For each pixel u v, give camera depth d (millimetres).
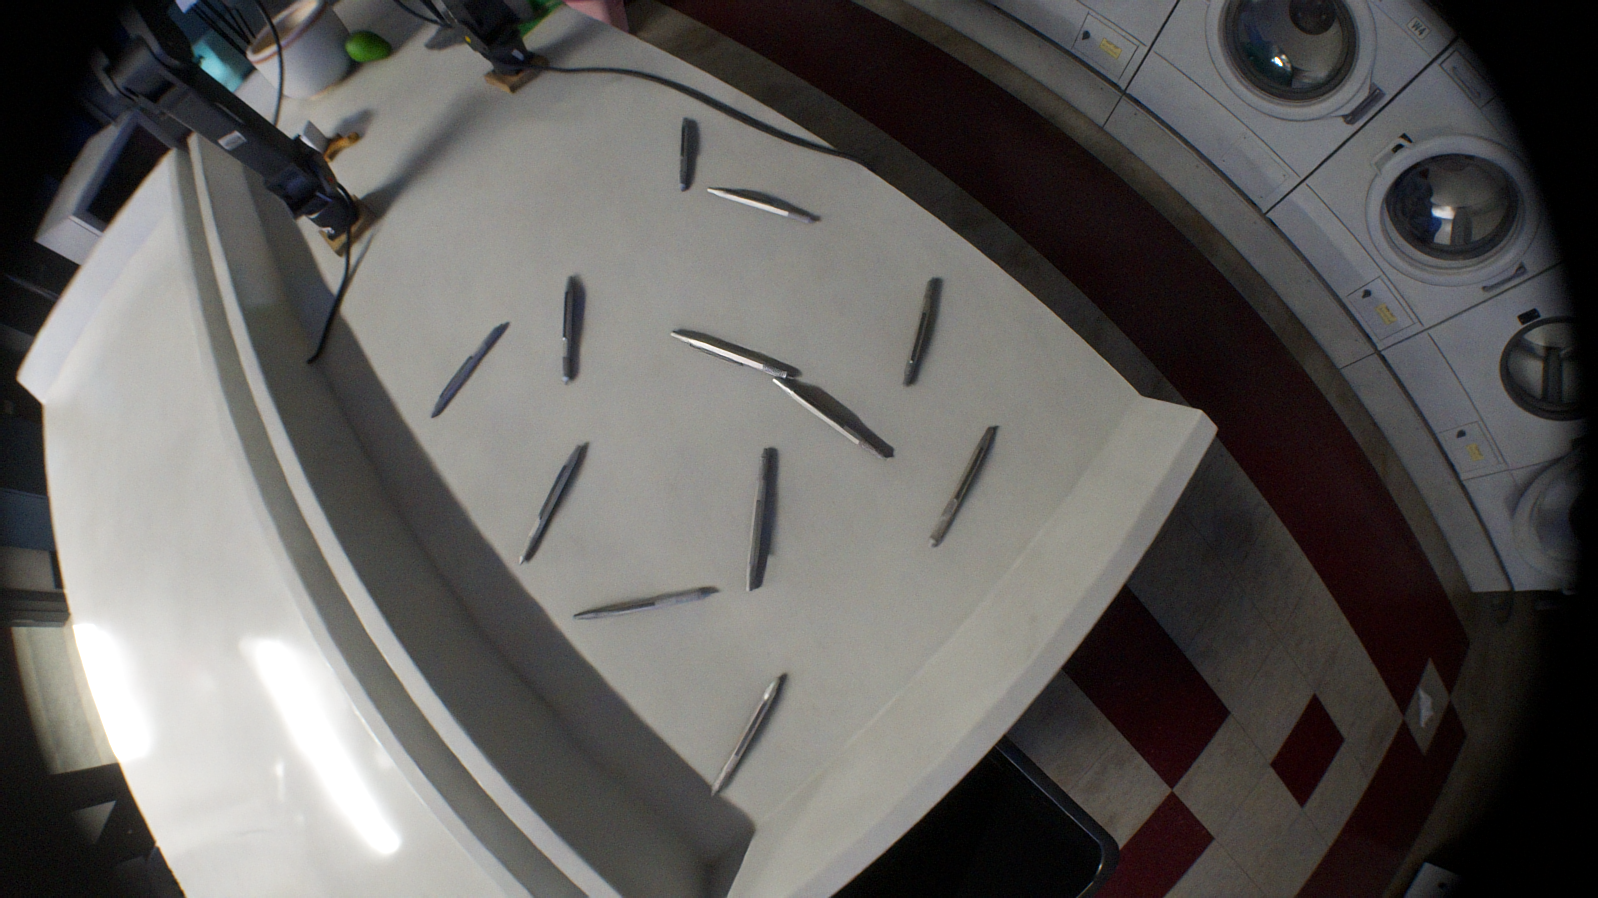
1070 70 1567
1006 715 384
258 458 462
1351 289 1197
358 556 430
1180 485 424
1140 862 1083
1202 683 1203
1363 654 1177
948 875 681
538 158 619
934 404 528
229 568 494
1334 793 1067
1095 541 436
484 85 669
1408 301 1019
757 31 1794
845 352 542
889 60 1738
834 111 1663
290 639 474
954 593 485
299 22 617
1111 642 1246
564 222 590
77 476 532
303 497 434
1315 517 1300
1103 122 1638
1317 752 1112
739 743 448
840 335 546
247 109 367
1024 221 1546
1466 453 1035
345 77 717
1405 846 961
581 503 510
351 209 570
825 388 533
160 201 647
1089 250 1522
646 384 538
